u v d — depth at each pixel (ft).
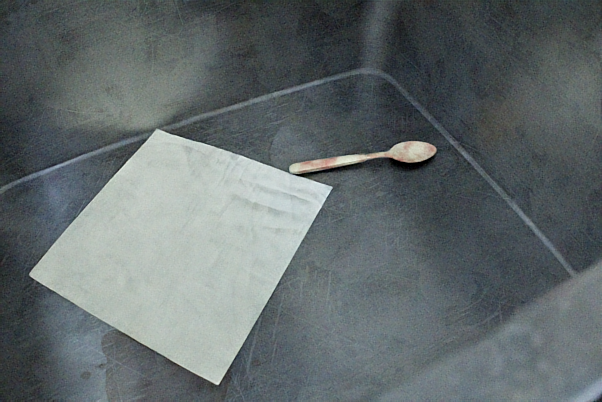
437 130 2.089
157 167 1.965
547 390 0.428
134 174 1.941
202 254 1.668
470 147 1.949
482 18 1.625
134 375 1.382
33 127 1.818
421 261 1.642
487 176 1.893
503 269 1.609
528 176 1.678
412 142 1.999
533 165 1.637
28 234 1.745
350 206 1.811
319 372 1.391
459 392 0.439
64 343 1.445
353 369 1.394
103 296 1.559
